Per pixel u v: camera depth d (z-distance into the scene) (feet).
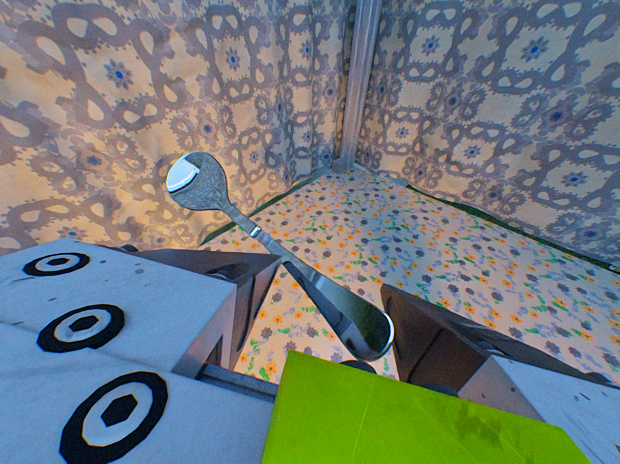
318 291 0.330
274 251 0.391
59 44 0.712
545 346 1.034
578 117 1.151
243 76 1.237
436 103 1.571
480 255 1.432
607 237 1.290
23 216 0.897
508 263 1.381
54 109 0.807
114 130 0.916
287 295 1.260
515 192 1.514
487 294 1.232
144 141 1.032
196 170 0.468
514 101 1.276
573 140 1.197
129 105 0.941
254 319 0.251
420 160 1.856
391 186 2.040
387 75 1.662
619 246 1.281
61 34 0.708
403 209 1.793
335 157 2.339
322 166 2.256
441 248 1.483
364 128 2.075
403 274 1.342
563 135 1.221
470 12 1.227
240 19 1.086
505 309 1.167
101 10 0.775
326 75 1.653
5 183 0.814
